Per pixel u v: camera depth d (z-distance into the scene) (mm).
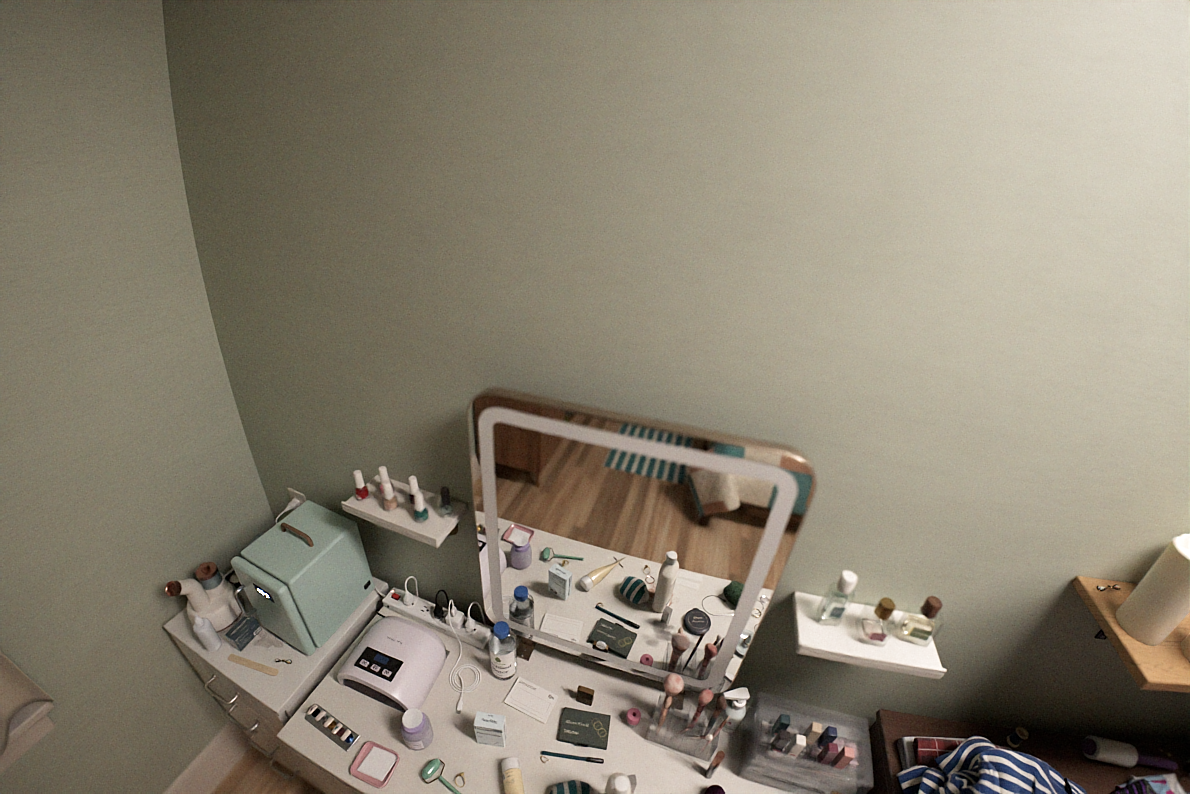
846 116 486
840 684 813
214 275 982
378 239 776
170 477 980
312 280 869
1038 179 430
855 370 592
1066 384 492
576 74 571
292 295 906
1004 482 566
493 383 807
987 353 520
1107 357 461
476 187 679
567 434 713
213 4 709
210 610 934
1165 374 434
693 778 753
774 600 784
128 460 874
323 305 883
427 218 728
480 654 1000
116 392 837
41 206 642
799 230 553
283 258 876
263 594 866
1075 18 354
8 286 611
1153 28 322
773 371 632
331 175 760
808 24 462
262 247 887
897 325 551
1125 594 513
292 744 751
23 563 658
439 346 817
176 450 992
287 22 675
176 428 987
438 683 922
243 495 1203
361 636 1010
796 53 479
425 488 983
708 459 646
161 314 917
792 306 591
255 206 853
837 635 666
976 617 657
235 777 1127
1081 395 488
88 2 619
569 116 595
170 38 774
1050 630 614
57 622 715
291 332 950
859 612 706
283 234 852
